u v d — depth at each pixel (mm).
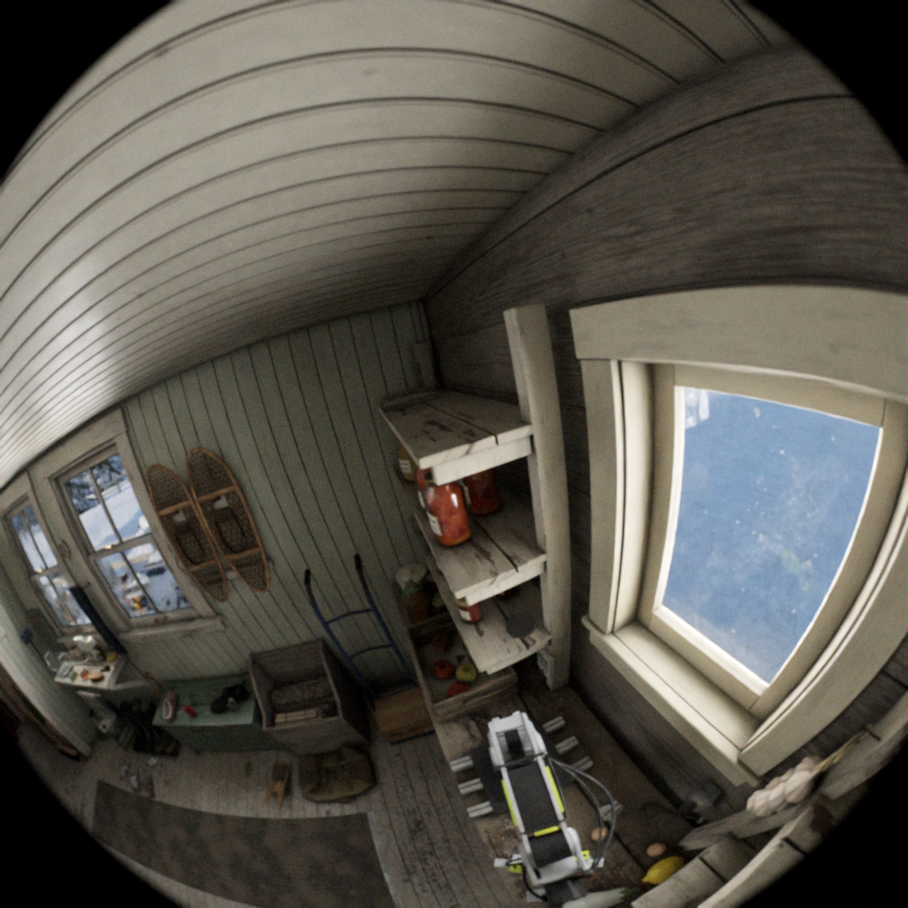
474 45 117
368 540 1467
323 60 103
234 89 92
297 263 534
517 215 505
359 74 134
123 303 309
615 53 106
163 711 916
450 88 176
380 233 523
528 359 508
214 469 1143
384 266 725
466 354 993
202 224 263
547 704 781
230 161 182
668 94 143
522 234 518
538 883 136
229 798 767
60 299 162
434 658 1042
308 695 1333
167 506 1056
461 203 465
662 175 224
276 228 370
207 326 657
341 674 1514
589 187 329
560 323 517
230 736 1061
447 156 309
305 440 1264
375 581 1532
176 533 1073
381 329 1260
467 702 789
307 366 1194
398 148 270
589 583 661
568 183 359
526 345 500
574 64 135
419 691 1515
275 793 908
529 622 774
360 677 1410
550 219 433
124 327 385
